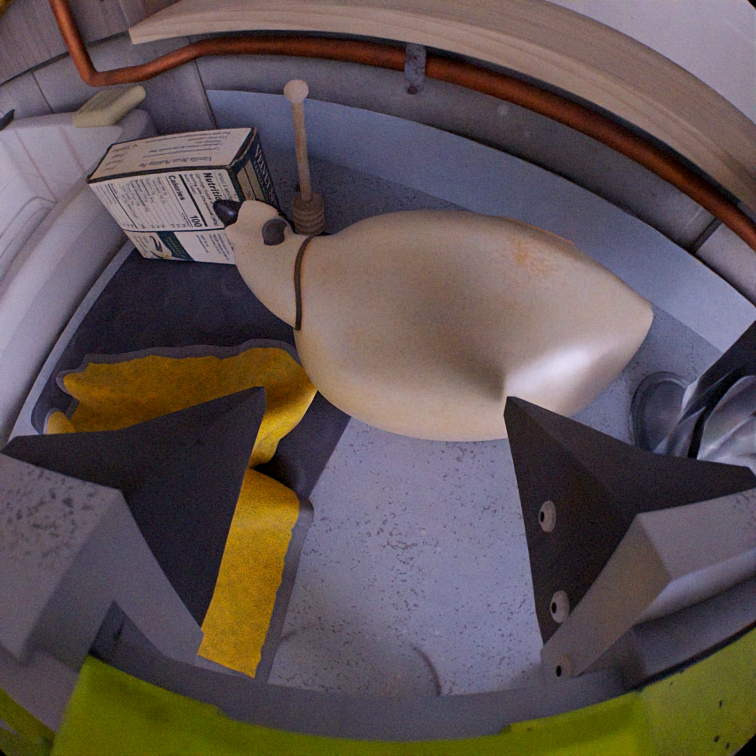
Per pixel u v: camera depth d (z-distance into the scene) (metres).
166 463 0.052
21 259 0.186
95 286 0.244
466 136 0.219
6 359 0.206
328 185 0.270
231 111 0.260
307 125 0.250
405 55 0.162
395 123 0.219
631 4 0.118
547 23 0.123
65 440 0.053
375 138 0.238
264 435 0.161
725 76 0.114
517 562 0.179
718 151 0.093
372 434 0.205
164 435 0.061
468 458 0.199
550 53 0.106
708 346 0.222
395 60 0.169
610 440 0.064
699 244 0.180
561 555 0.056
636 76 0.106
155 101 0.291
